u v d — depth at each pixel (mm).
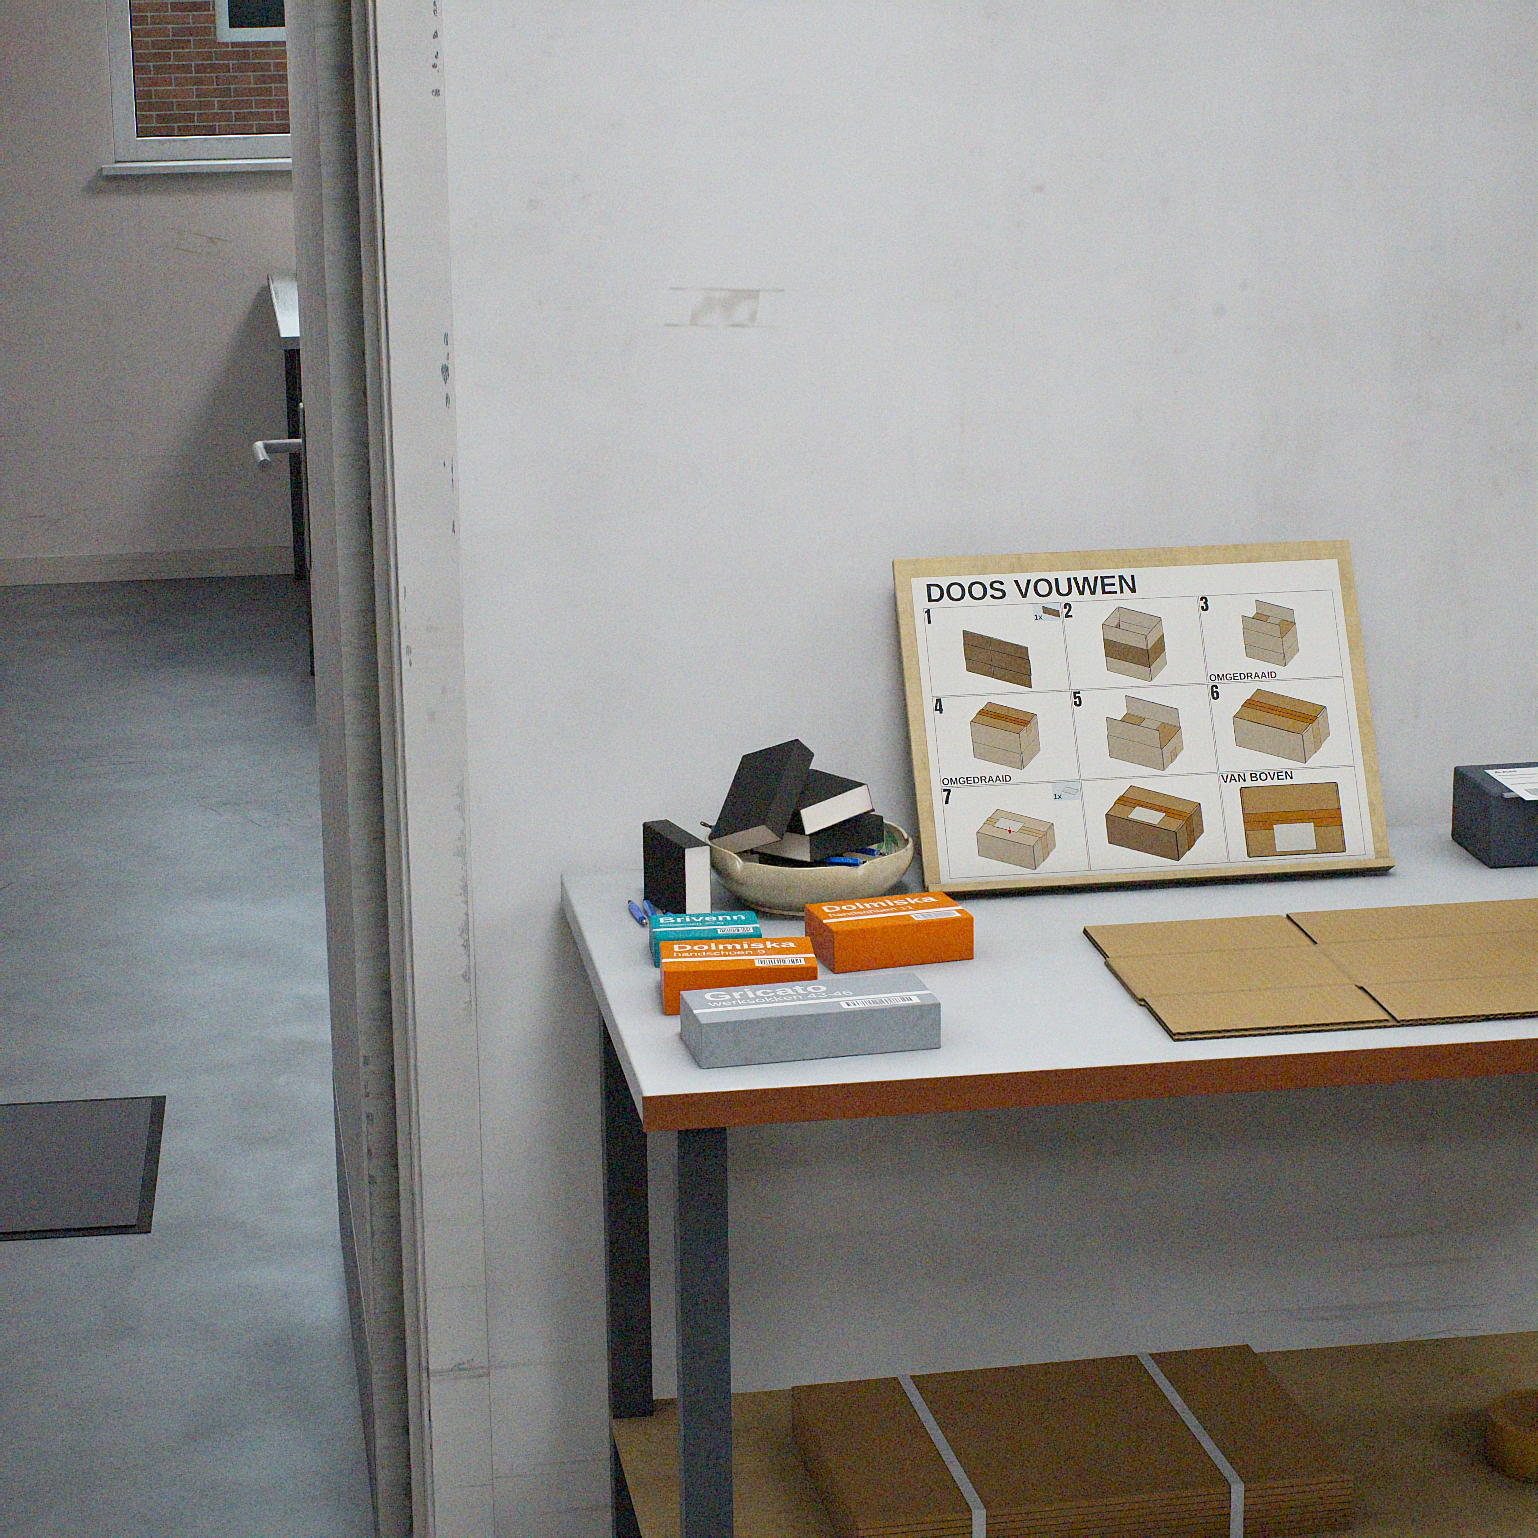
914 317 3425
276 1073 5363
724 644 3473
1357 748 3460
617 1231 3506
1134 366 3470
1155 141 3420
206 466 8966
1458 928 3239
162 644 8267
